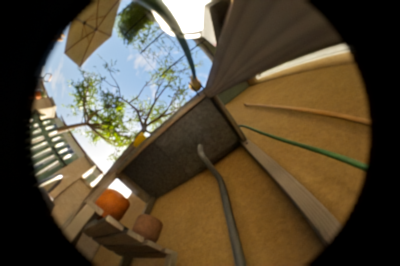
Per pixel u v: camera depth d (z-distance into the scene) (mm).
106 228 205
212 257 241
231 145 638
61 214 495
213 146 638
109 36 1430
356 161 95
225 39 71
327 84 449
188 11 248
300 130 420
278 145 463
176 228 442
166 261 219
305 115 456
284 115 599
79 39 1418
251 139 666
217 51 99
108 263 360
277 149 450
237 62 84
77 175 916
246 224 283
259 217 275
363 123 152
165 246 369
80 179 937
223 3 231
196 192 601
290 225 194
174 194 736
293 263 110
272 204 281
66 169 815
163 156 718
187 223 435
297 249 132
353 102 238
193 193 611
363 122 152
